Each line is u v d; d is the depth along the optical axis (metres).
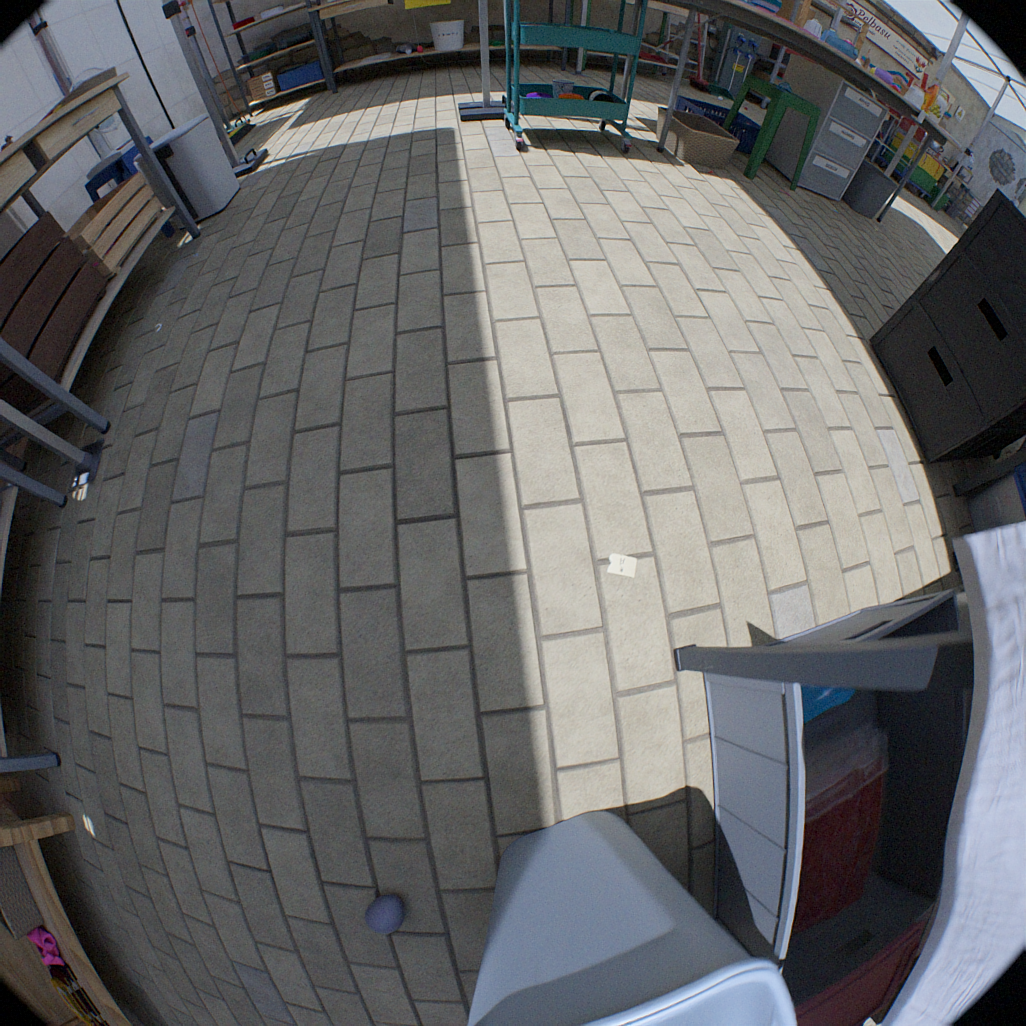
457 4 1.318
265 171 1.111
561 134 1.088
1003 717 0.060
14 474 0.448
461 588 0.563
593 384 0.669
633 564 0.567
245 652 0.530
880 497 0.594
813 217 0.974
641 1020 0.086
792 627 0.526
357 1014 0.291
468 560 0.575
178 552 0.583
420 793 0.472
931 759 0.292
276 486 0.622
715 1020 0.068
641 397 0.661
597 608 0.550
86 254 0.535
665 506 0.596
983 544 0.091
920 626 0.378
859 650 0.192
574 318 0.724
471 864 0.429
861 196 0.980
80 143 0.506
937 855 0.188
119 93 0.304
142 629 0.536
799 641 0.463
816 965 0.183
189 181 0.810
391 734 0.496
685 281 0.771
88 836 0.362
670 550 0.574
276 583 0.566
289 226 0.899
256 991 0.282
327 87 1.669
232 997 0.258
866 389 0.684
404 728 0.499
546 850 0.378
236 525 0.598
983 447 0.543
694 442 0.631
